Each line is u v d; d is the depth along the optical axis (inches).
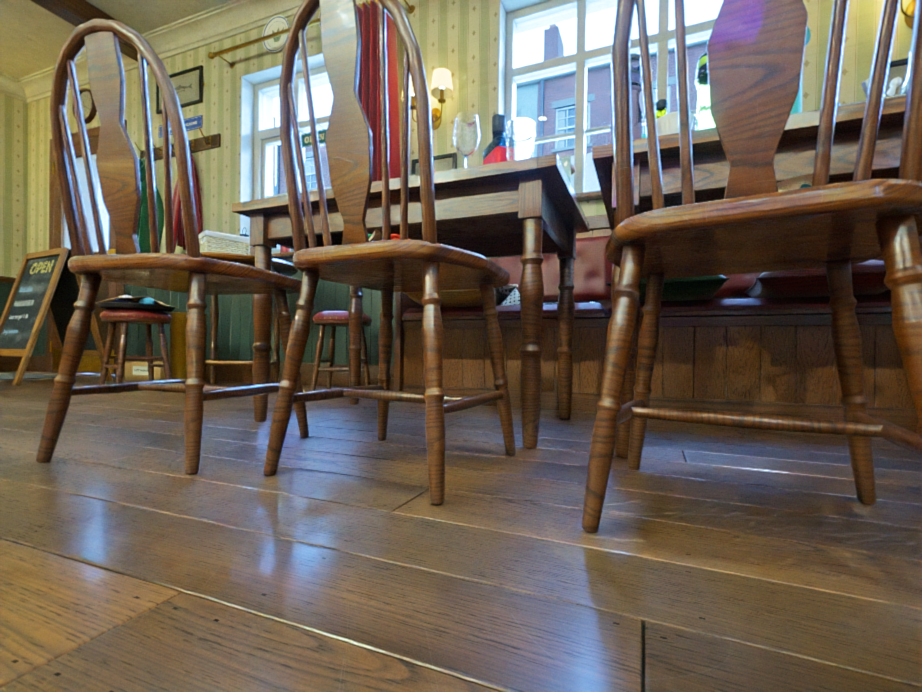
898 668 14.51
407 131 29.78
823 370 61.17
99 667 14.02
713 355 66.13
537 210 44.72
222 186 131.86
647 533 24.49
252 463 38.16
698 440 50.63
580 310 72.74
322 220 33.29
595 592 18.44
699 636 15.76
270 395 92.21
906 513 28.55
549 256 90.67
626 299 25.05
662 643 15.34
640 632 15.92
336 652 14.66
